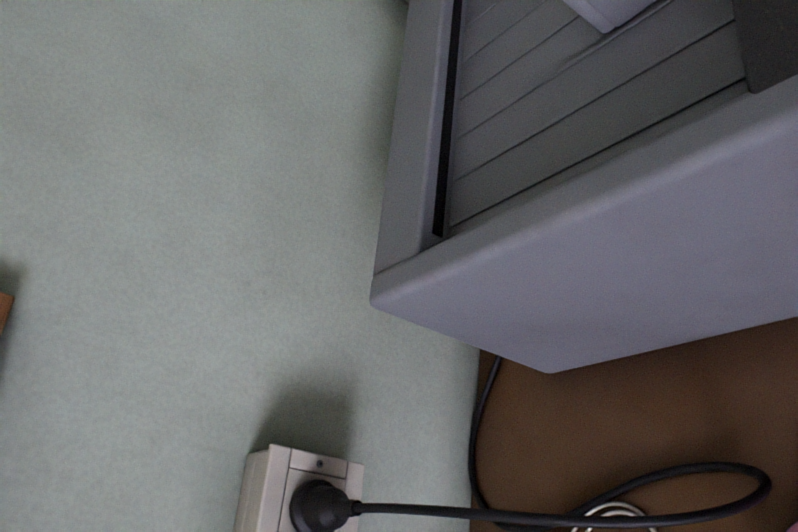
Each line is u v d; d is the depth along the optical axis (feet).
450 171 1.741
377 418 2.003
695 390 1.627
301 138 2.144
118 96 1.790
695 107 1.165
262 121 2.067
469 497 2.131
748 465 1.402
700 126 1.019
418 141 1.767
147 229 1.732
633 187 1.097
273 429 1.784
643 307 1.502
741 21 1.022
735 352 1.576
